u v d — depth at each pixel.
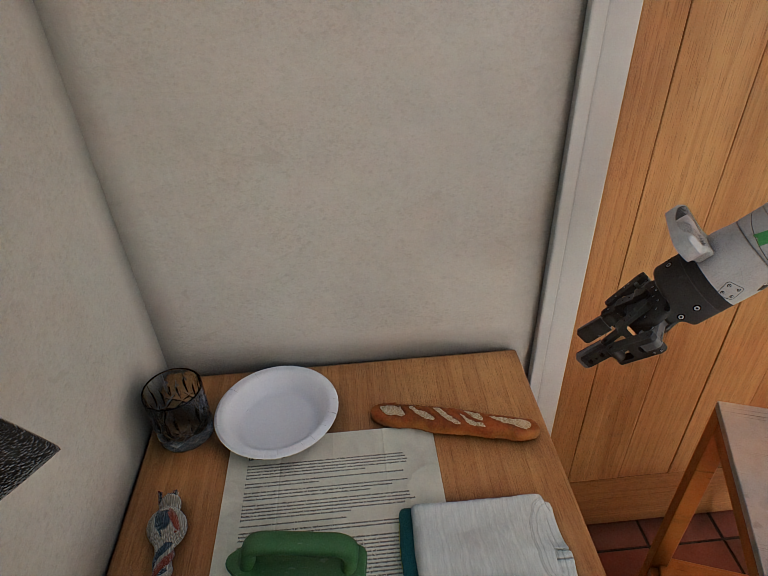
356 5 0.652
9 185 0.553
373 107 0.724
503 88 0.724
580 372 1.148
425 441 0.814
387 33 0.673
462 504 0.701
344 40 0.674
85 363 0.675
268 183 0.773
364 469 0.779
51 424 0.593
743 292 0.560
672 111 0.834
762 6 0.757
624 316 0.673
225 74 0.685
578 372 1.148
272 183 0.774
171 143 0.729
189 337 0.920
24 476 0.357
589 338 0.708
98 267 0.729
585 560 0.666
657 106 0.827
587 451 1.308
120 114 0.702
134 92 0.688
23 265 0.565
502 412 0.854
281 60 0.681
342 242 0.839
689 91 0.818
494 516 0.693
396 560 0.673
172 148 0.733
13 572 0.513
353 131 0.740
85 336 0.680
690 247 0.542
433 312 0.934
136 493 0.762
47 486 0.577
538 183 0.809
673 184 0.907
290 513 0.729
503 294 0.924
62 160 0.659
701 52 0.786
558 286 0.901
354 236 0.835
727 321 1.101
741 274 0.549
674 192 0.916
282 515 0.727
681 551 1.440
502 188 0.809
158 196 0.770
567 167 0.774
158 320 0.894
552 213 0.841
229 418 0.831
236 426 0.836
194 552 0.691
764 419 0.911
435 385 0.905
